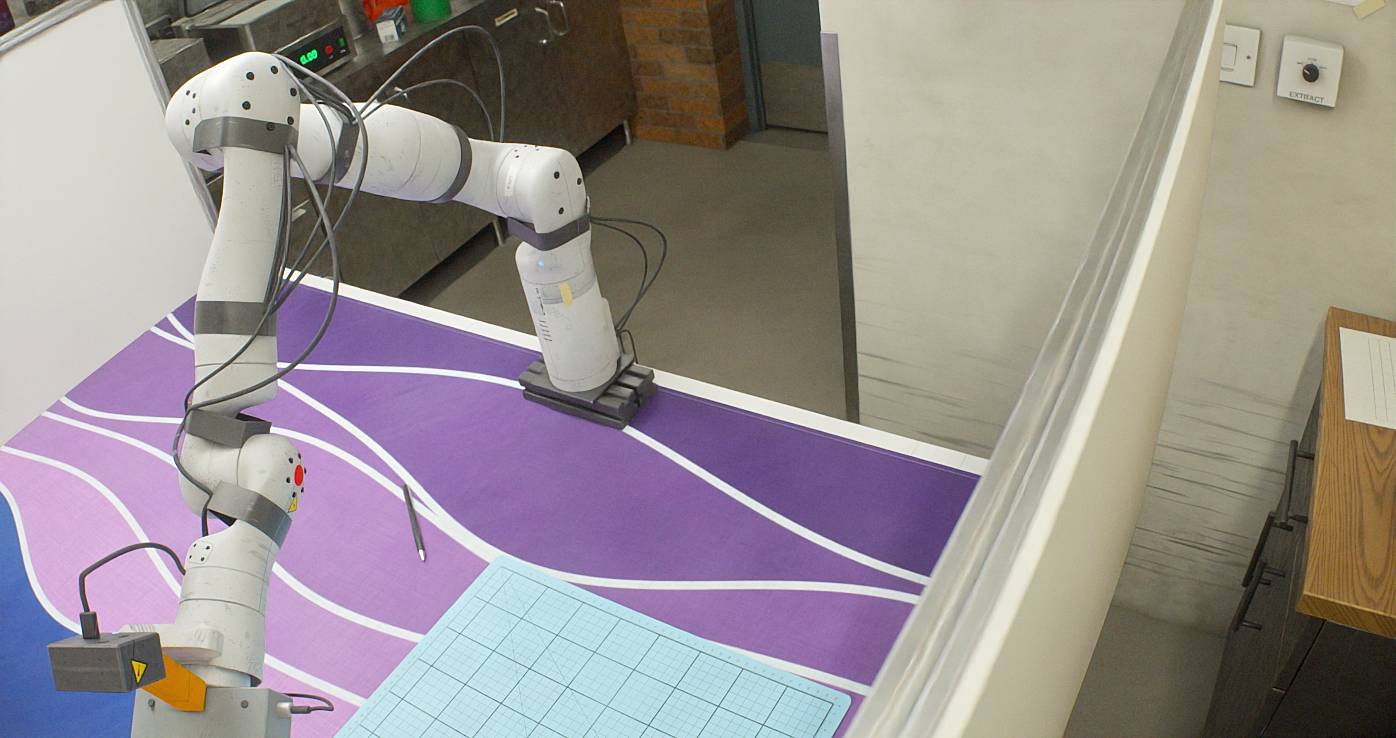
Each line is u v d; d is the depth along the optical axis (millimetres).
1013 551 267
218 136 725
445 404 1378
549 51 3459
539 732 934
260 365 751
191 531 1235
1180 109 469
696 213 3552
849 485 1147
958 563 267
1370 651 911
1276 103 1206
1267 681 1079
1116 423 397
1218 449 1605
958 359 1811
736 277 3182
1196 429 1608
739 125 3965
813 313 2969
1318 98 1140
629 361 1320
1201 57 521
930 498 1112
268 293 750
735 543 1102
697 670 970
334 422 1382
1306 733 1035
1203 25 563
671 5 3621
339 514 1226
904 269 1752
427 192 976
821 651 970
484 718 954
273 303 736
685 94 3857
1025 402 314
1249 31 1162
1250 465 1585
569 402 1317
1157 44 1258
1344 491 1014
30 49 1345
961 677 239
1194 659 1833
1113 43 1294
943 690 236
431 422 1350
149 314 1684
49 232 1466
